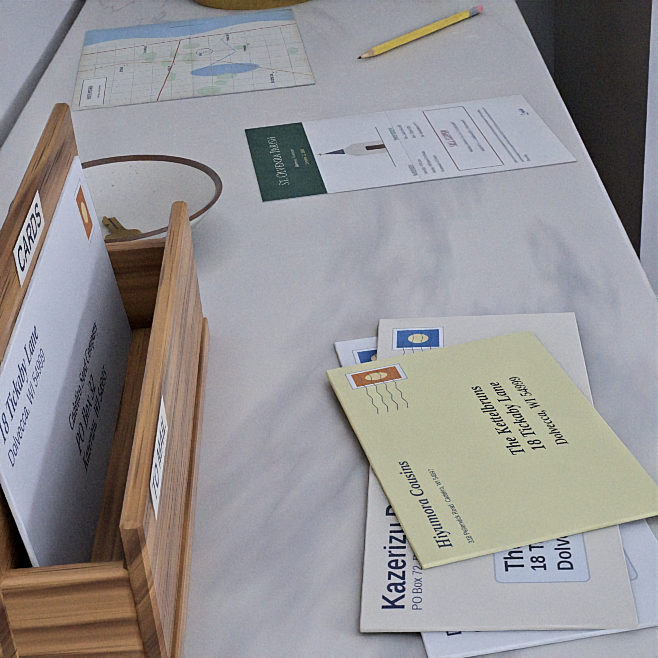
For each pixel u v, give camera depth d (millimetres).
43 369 509
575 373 637
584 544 524
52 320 536
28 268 521
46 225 562
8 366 466
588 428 591
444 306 716
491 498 551
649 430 598
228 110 1020
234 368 675
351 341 686
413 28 1173
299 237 808
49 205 572
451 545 526
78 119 1029
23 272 510
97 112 1040
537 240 779
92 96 1073
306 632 499
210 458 606
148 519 448
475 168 879
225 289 754
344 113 994
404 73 1066
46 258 544
